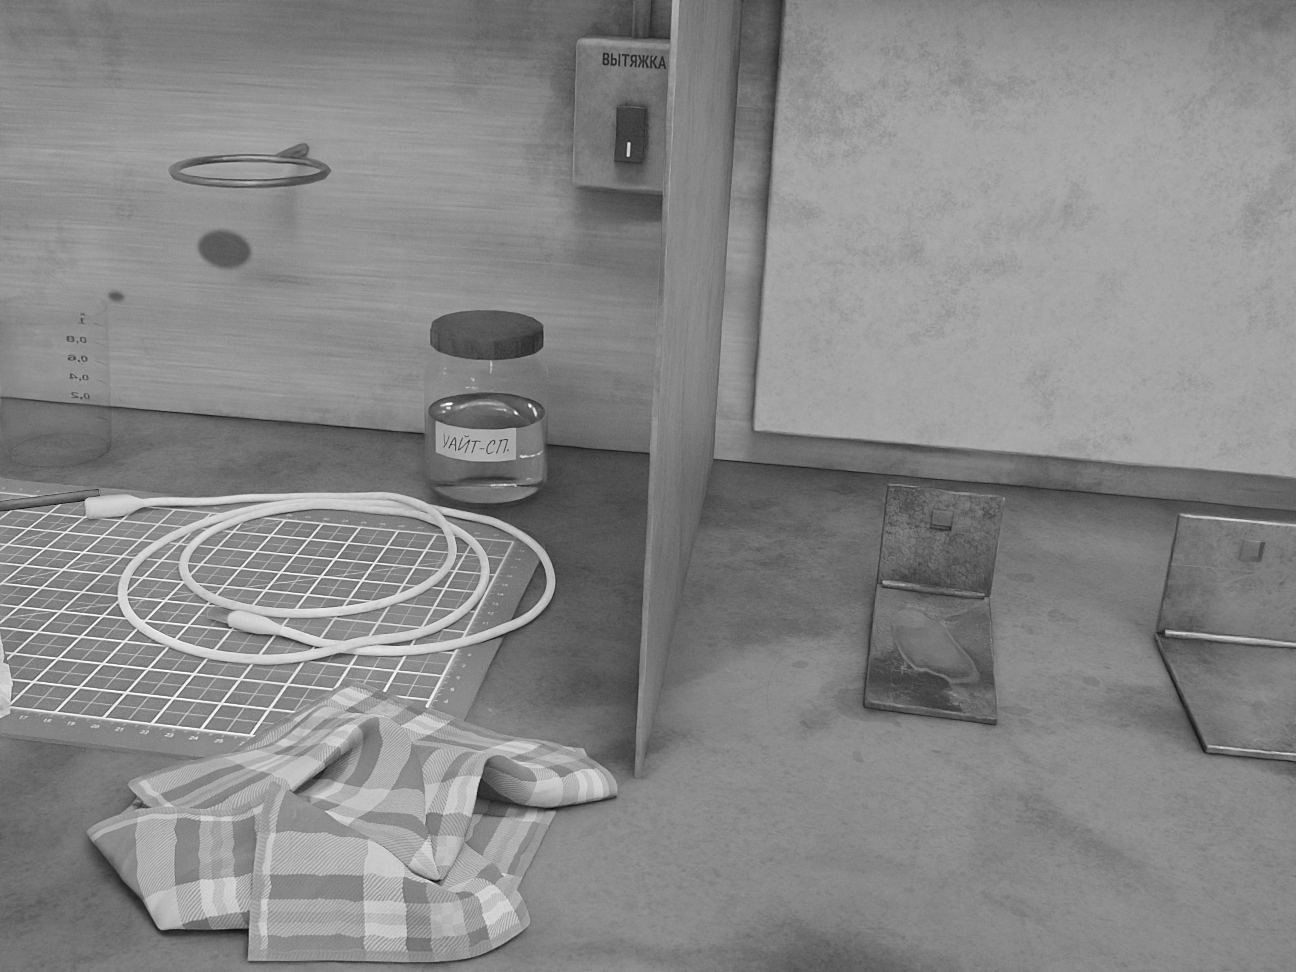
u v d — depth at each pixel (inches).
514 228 40.69
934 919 23.11
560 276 41.04
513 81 39.22
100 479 38.71
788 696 29.66
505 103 39.46
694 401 32.23
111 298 42.89
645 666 25.68
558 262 40.90
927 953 22.32
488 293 41.47
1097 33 36.34
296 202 41.16
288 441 42.16
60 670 28.91
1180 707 29.99
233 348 43.01
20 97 40.97
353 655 30.17
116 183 41.57
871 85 37.47
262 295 42.29
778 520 38.43
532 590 33.71
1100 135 37.23
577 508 38.50
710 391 37.99
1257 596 32.15
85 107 40.86
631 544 36.47
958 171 38.00
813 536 37.54
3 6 40.07
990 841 25.20
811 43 37.27
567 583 34.16
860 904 23.39
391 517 37.09
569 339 41.68
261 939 21.47
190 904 21.74
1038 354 39.51
